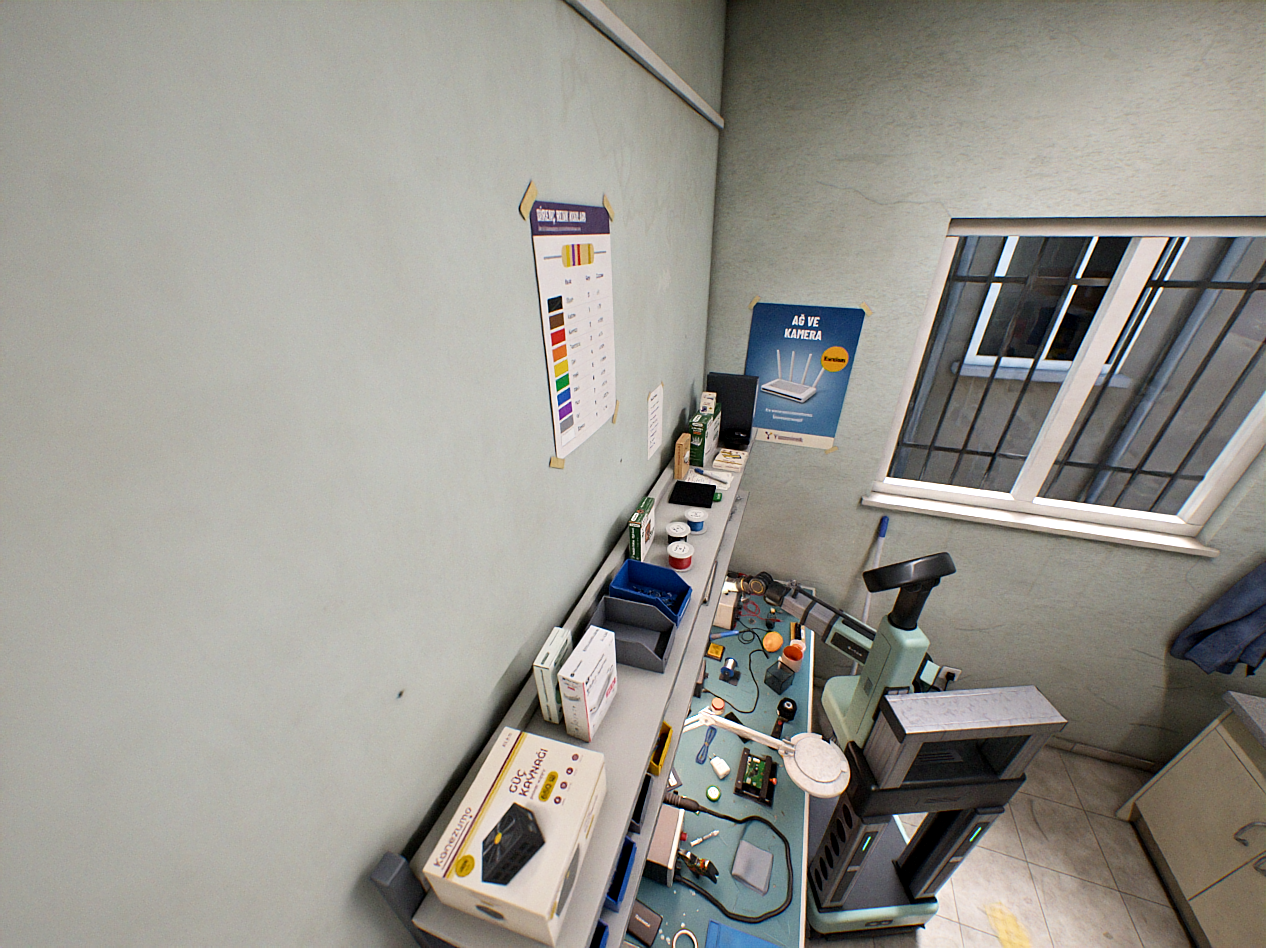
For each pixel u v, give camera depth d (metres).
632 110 0.934
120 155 0.278
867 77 1.437
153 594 0.327
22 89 0.241
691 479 1.576
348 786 0.523
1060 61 1.300
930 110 1.430
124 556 0.309
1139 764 2.354
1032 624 2.171
